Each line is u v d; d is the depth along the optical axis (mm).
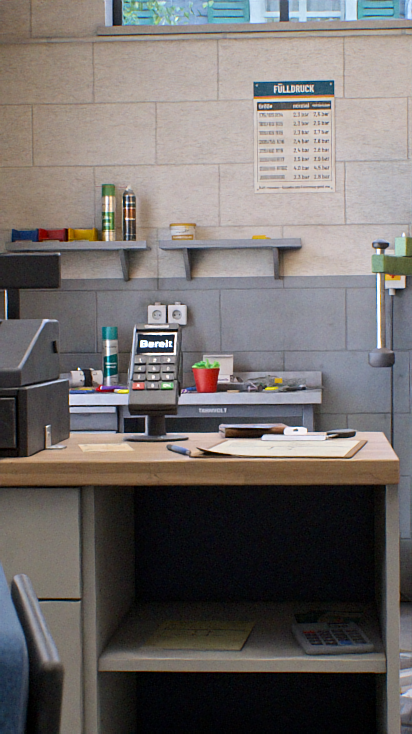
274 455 2210
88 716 2257
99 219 6313
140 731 2744
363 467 2184
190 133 6277
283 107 6244
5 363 2309
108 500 2400
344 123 6232
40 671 1096
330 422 6268
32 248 6134
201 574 2728
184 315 6247
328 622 2417
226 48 6257
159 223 6296
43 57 6311
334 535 2710
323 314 6259
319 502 2710
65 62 6305
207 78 6266
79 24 6297
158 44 6276
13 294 2596
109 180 6306
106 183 6307
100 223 6313
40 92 6316
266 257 6269
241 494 2719
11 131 6329
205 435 2684
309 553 2714
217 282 6286
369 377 6252
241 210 6271
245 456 2215
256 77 6252
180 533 2729
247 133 6261
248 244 6073
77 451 2369
